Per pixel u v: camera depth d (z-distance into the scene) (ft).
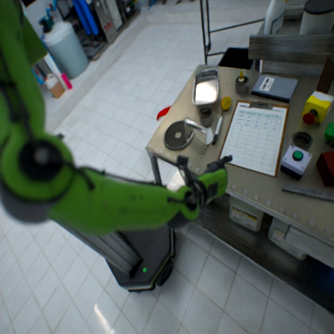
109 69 11.145
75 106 10.120
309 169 2.137
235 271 4.089
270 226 3.653
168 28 11.529
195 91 3.364
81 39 12.814
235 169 2.420
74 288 5.003
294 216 1.937
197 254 4.501
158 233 4.178
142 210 1.064
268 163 2.310
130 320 4.226
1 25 0.959
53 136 0.889
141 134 7.309
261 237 3.604
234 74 3.375
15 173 0.729
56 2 10.358
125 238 4.038
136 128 7.586
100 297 4.680
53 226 6.320
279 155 2.323
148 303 4.289
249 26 8.856
